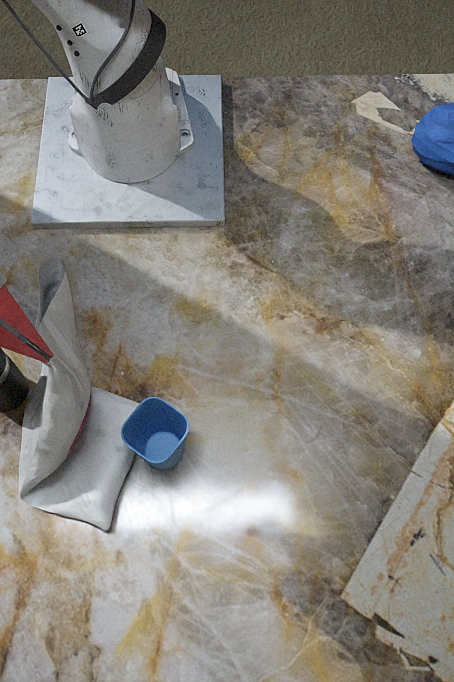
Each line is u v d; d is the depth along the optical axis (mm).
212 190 895
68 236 883
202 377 801
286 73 2000
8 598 697
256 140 952
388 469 756
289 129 961
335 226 892
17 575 706
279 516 734
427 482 750
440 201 910
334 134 958
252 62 2018
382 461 760
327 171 930
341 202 909
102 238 882
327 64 2017
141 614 691
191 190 895
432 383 800
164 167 903
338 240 883
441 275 862
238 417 781
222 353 814
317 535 725
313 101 983
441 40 2062
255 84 997
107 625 687
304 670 671
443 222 896
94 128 833
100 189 895
